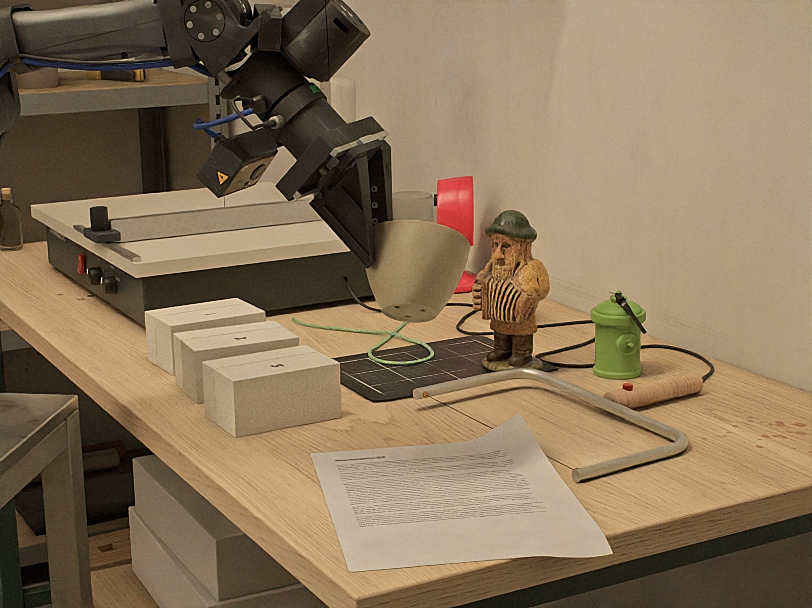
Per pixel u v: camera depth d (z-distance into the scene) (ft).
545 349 5.751
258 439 4.755
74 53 4.288
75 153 10.635
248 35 4.168
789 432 4.742
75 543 5.344
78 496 5.351
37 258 7.595
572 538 3.921
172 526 7.544
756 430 4.766
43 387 10.881
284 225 6.671
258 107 4.213
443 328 6.089
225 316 5.549
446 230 4.252
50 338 6.029
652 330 5.941
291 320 6.257
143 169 10.896
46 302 6.645
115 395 5.251
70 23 4.264
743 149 5.322
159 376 5.471
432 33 7.202
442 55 7.144
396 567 3.758
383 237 4.255
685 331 5.754
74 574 5.376
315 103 4.237
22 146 10.438
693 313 5.696
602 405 4.919
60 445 5.180
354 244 4.271
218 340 5.213
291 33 4.183
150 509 7.873
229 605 7.037
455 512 4.114
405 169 7.632
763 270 5.311
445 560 3.796
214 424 4.911
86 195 10.739
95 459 10.768
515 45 6.561
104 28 4.254
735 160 5.367
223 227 6.538
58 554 5.365
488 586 3.787
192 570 7.329
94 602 7.994
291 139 4.237
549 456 4.555
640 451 4.587
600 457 4.540
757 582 5.565
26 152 10.460
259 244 6.255
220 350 5.126
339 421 4.922
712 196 5.507
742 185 5.351
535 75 6.451
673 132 5.661
